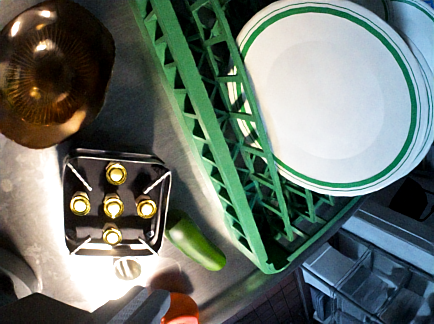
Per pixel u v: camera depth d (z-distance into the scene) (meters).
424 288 1.126
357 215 1.573
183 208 0.387
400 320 0.975
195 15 0.298
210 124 0.274
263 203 0.415
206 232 0.416
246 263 0.478
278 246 0.431
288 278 2.023
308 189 0.378
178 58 0.241
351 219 1.614
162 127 0.343
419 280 1.161
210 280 0.448
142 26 0.281
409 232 1.220
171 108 0.342
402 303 1.063
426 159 1.645
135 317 0.126
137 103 0.320
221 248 0.440
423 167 1.648
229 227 0.408
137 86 0.315
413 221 1.275
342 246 1.890
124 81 0.305
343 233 1.731
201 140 0.313
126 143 0.326
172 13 0.225
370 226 1.454
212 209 0.411
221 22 0.257
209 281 0.448
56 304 0.072
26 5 0.215
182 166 0.370
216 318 0.435
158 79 0.325
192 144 0.348
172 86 0.305
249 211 0.327
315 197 0.461
